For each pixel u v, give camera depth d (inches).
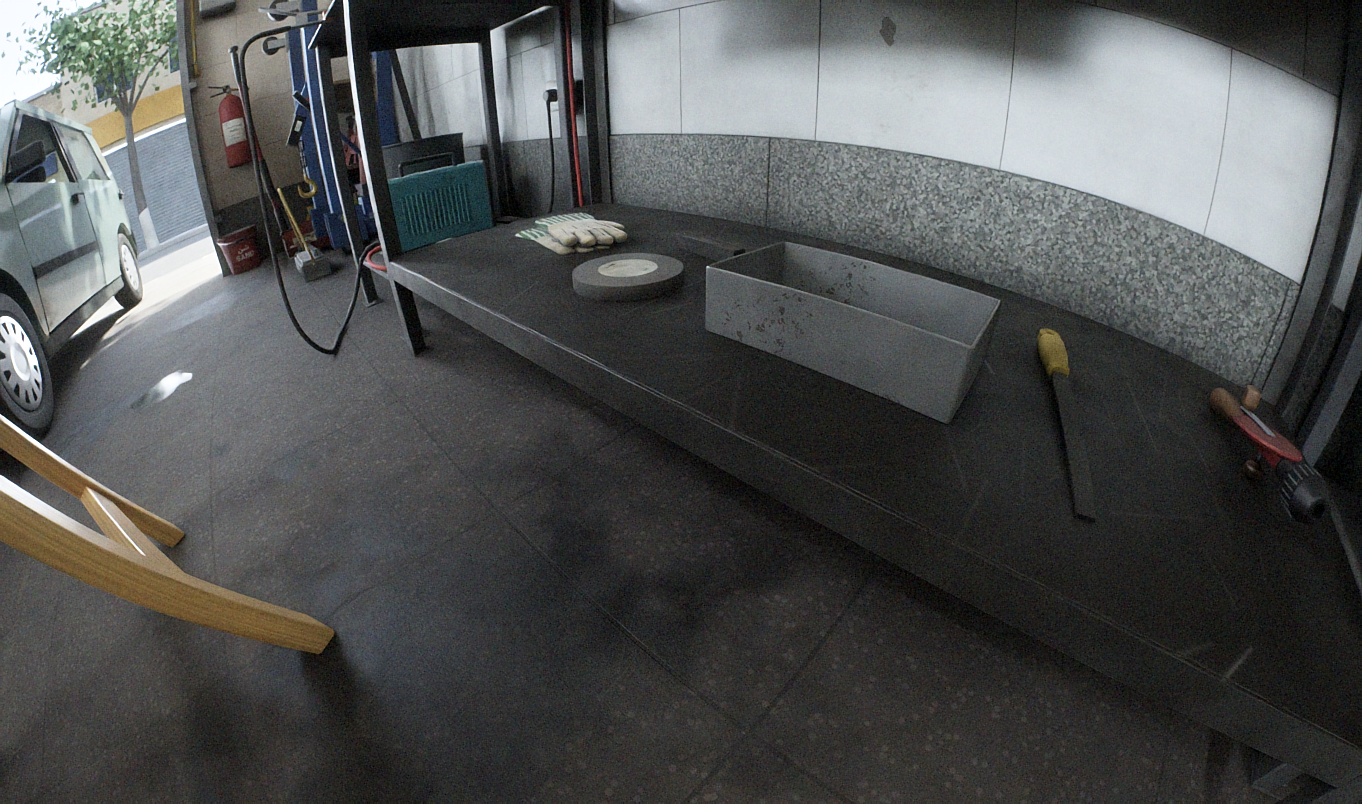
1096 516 10.08
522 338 20.61
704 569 20.01
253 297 60.46
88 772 6.51
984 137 22.56
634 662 16.36
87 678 10.07
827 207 31.88
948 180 25.16
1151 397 15.02
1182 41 11.33
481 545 20.99
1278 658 4.95
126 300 73.80
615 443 27.44
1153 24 12.07
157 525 17.54
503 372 34.75
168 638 13.91
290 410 31.03
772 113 31.35
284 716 12.73
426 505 23.07
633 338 18.95
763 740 13.74
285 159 83.54
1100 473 11.45
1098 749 11.04
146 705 10.71
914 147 25.86
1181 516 9.54
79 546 6.05
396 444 27.44
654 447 27.09
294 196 89.05
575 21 38.82
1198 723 10.03
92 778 6.43
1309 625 5.06
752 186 35.29
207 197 70.03
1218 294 15.76
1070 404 13.90
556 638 17.14
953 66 21.59
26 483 20.26
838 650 16.44
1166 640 6.69
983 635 16.17
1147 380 16.25
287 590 17.74
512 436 28.08
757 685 15.48
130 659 12.14
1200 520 9.25
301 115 54.25
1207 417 13.64
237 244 75.97
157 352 45.32
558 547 21.03
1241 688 4.95
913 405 14.35
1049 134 19.78
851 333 14.89
